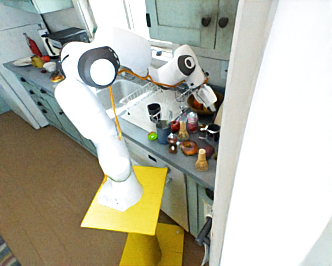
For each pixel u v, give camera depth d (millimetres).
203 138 1098
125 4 1608
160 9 952
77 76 559
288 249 98
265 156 75
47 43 2190
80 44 567
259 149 75
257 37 70
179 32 939
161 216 1758
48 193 2084
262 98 63
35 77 2002
